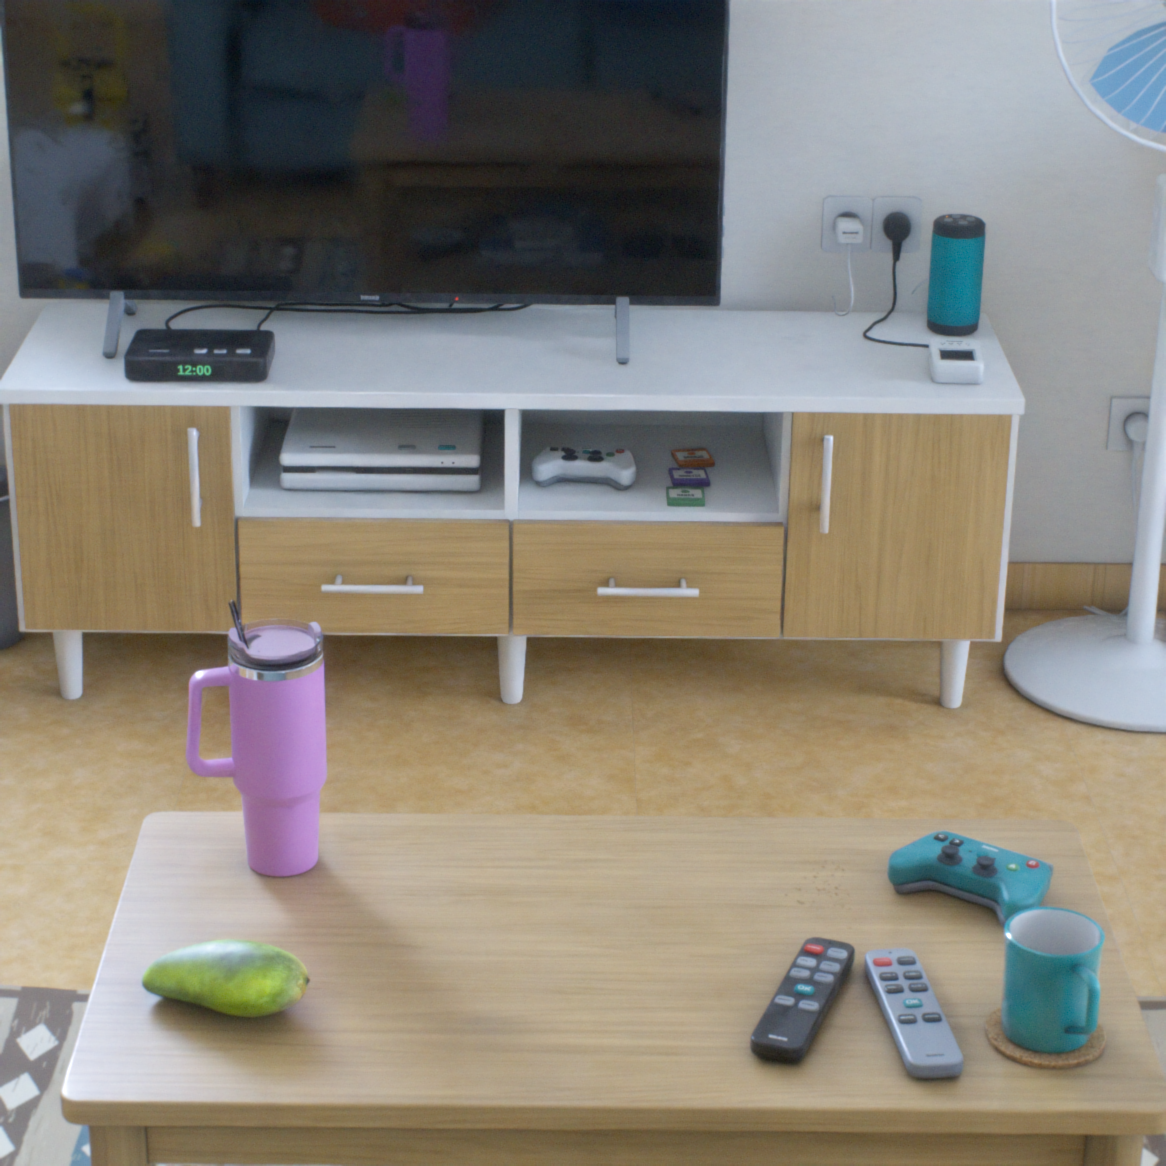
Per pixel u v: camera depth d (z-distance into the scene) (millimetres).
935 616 3777
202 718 3834
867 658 4046
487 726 3822
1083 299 4037
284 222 3781
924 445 3680
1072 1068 2277
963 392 3677
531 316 3960
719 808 3607
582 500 3772
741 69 3903
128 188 3761
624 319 3801
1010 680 3963
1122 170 3962
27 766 3693
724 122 3728
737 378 3719
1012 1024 2292
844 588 3761
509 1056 2283
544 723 3833
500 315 3963
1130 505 4164
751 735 3807
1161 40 3550
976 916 2505
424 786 3654
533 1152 2268
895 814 3598
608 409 3658
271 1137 2262
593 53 3690
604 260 3803
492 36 3681
